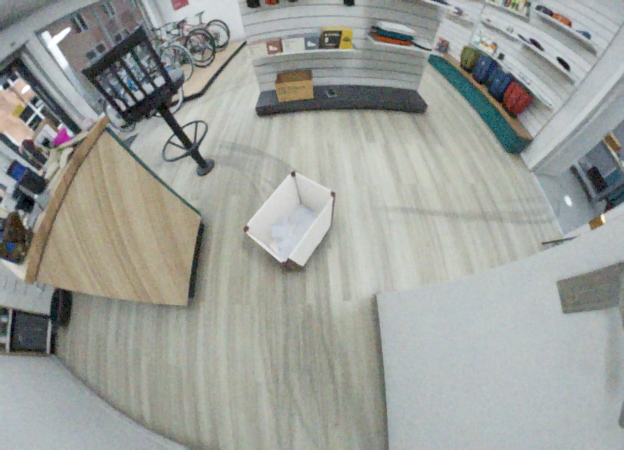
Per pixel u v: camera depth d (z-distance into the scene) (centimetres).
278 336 87.3
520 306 16.3
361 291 98.1
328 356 83.0
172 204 81.6
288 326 89.9
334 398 72.7
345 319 91.6
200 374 74.0
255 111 174.2
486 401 17.5
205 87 210.8
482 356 21.8
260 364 80.1
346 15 109.6
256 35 117.8
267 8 98.1
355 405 70.5
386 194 125.8
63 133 25.1
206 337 84.3
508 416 12.0
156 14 188.8
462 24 176.4
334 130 155.9
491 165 143.8
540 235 108.8
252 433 61.1
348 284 100.0
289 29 118.6
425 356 41.7
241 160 141.8
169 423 55.0
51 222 18.5
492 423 14.2
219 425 61.0
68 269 23.5
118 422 38.6
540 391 9.0
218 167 139.5
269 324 90.0
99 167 36.8
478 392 20.1
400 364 58.7
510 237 109.4
